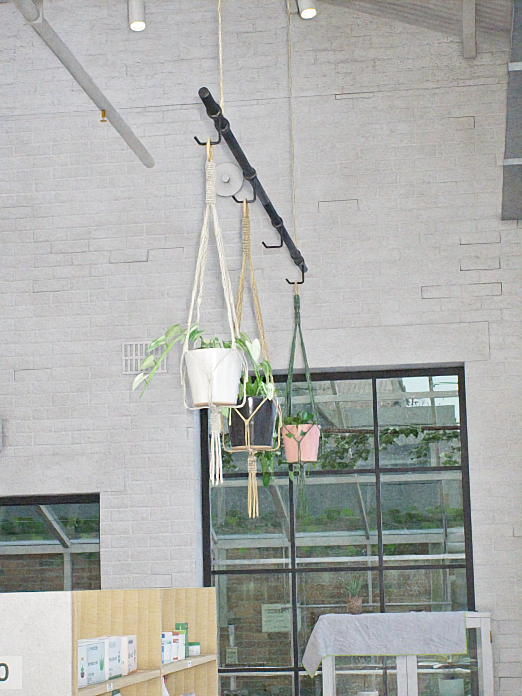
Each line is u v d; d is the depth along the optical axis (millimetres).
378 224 8135
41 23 6120
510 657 7723
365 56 8277
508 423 7894
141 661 5555
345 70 8281
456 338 7988
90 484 8138
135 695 5540
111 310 8263
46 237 8373
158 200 8317
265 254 8195
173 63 8418
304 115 8276
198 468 8194
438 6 8168
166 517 8061
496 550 7809
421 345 8007
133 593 5594
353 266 8120
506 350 7947
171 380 8164
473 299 8009
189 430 8112
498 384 7928
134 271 8278
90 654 4750
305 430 5090
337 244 8149
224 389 3418
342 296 8106
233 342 3419
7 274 8372
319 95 8283
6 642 4407
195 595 6754
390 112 8214
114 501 8111
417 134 8177
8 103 8514
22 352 8297
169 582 8009
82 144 8422
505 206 7744
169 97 8393
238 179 8261
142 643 5564
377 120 8217
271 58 8347
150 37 8458
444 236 8078
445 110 8175
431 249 8078
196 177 8307
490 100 8150
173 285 8239
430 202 8114
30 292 8342
